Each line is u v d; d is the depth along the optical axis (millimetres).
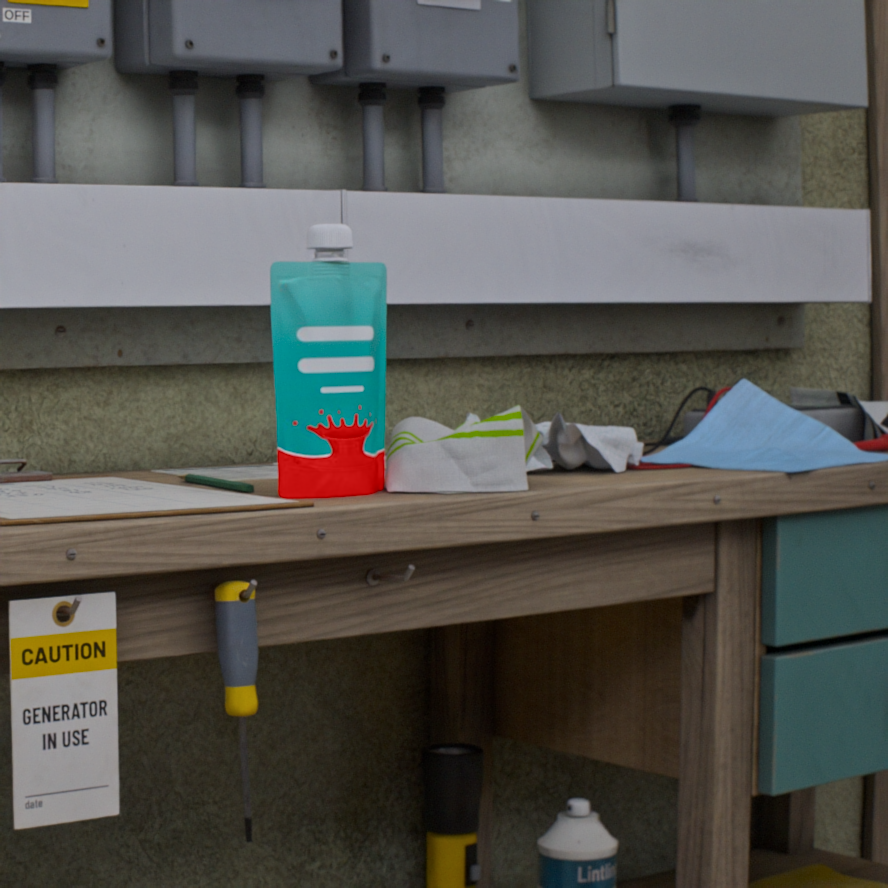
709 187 2089
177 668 1811
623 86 1857
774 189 2138
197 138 1783
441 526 1423
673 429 2098
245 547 1344
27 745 1281
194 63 1683
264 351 1821
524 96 1962
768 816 2161
